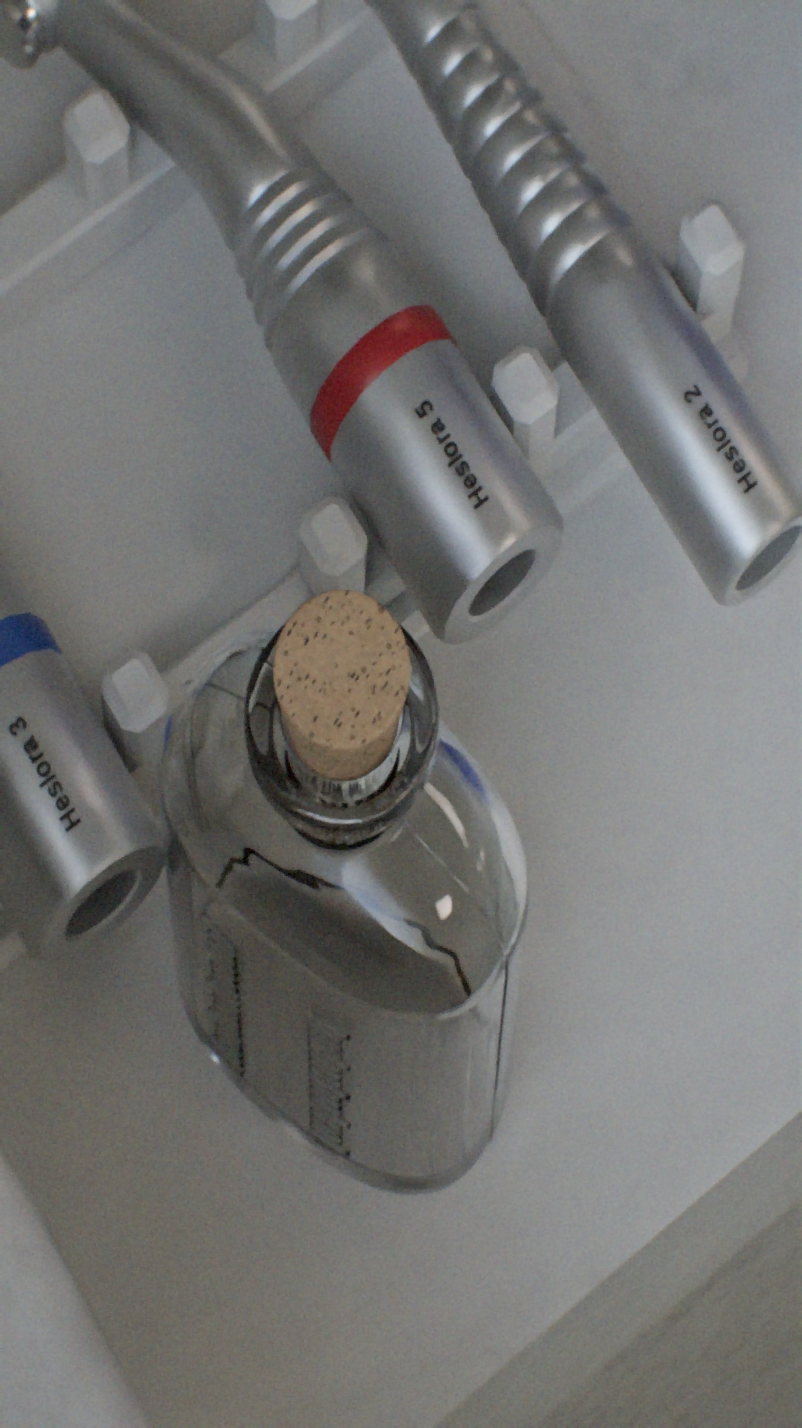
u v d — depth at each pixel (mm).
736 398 478
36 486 495
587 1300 471
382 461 471
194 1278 468
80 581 491
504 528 466
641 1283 485
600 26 523
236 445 497
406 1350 466
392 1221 471
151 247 506
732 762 490
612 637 495
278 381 500
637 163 517
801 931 483
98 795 455
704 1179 473
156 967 480
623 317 479
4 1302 364
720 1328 605
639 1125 475
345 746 390
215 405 499
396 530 471
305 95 509
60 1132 474
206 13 523
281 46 498
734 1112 475
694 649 495
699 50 522
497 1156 473
